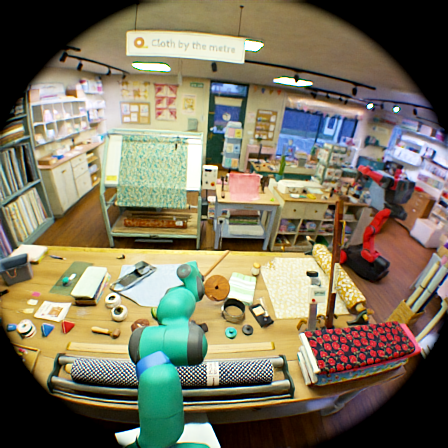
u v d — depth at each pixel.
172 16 1.295
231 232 3.054
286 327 1.106
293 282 1.406
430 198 3.687
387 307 2.357
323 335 0.831
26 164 2.571
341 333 0.842
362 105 5.793
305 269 1.532
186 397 0.778
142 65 3.427
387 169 5.067
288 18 1.157
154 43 1.143
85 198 4.098
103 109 5.343
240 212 3.252
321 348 0.780
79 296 1.039
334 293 1.068
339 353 0.763
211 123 5.825
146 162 2.614
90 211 3.673
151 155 2.626
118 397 0.740
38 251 1.320
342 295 1.239
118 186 2.535
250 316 1.150
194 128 5.772
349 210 3.203
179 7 1.125
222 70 3.772
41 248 1.350
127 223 2.845
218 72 4.076
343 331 0.852
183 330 0.549
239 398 0.793
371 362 0.734
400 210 2.346
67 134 3.531
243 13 1.180
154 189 2.593
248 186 2.928
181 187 2.635
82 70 4.006
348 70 2.260
